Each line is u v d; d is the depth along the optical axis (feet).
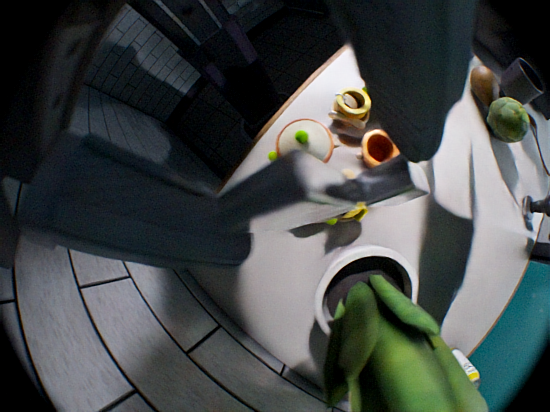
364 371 0.270
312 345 0.892
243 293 1.013
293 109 0.967
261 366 0.833
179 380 0.469
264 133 1.011
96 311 0.417
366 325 0.303
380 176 0.189
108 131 1.567
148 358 0.458
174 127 5.155
